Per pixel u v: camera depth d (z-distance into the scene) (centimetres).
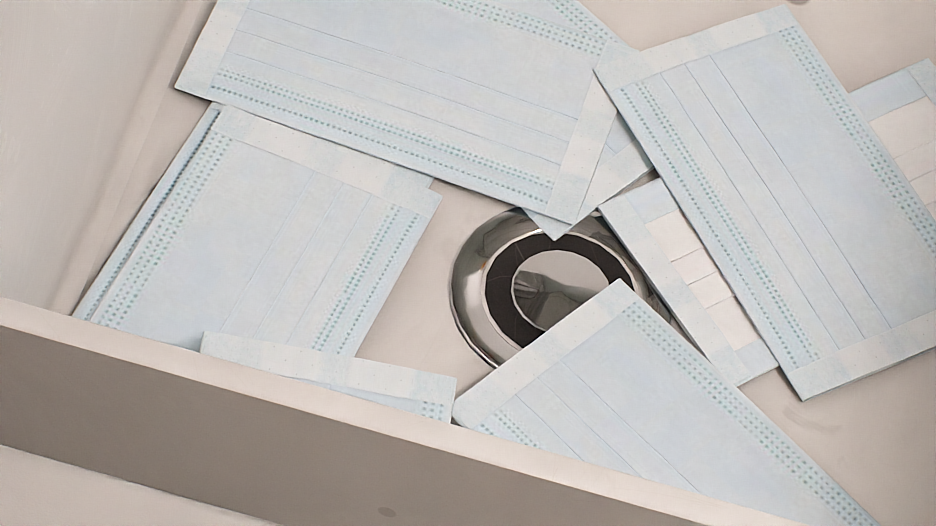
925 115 114.8
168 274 104.3
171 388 67.1
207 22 112.5
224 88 110.6
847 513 102.8
